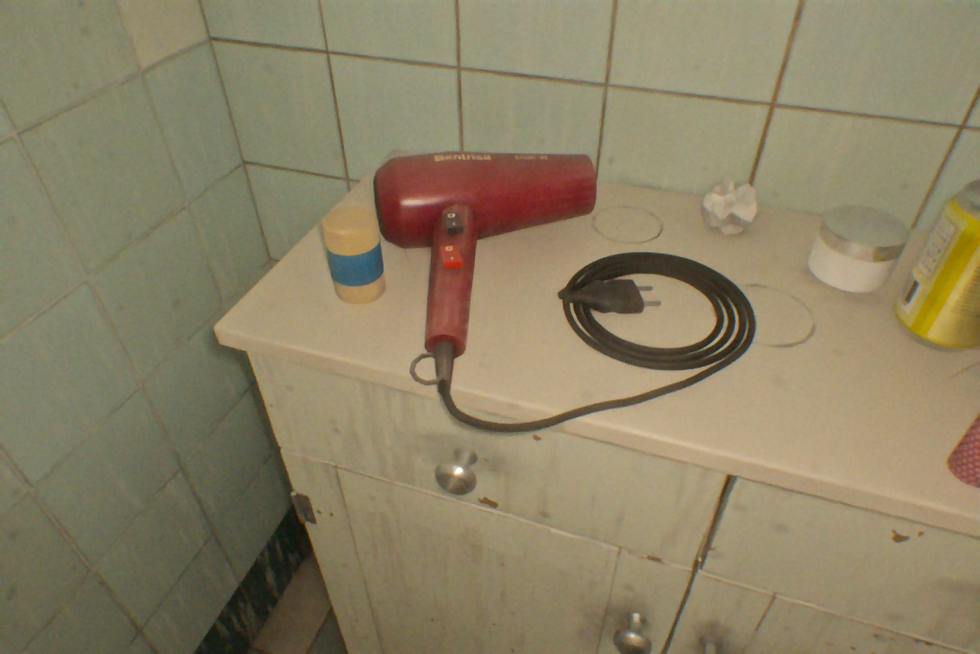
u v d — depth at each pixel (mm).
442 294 488
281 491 1121
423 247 600
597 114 657
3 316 585
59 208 615
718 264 577
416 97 711
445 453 541
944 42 526
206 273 827
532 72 652
